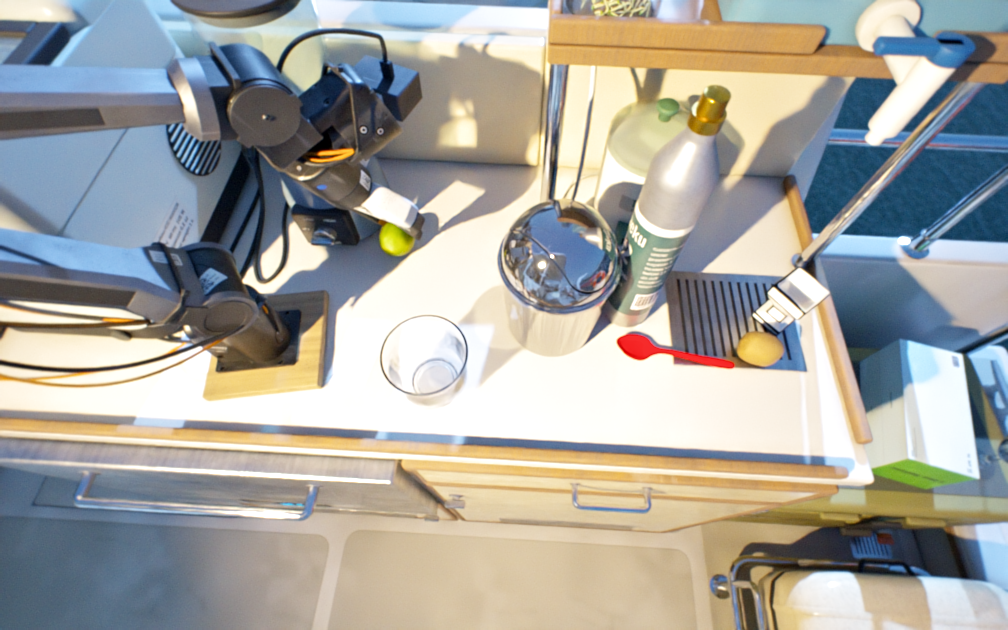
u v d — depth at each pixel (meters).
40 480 1.386
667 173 0.398
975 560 1.176
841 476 0.526
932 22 0.382
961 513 0.974
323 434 0.559
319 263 0.674
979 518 0.978
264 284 0.656
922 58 0.327
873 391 1.045
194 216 0.617
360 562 1.292
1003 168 0.820
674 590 1.268
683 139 0.382
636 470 0.553
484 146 0.734
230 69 0.341
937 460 0.889
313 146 0.427
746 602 1.256
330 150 0.425
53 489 1.374
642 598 1.258
